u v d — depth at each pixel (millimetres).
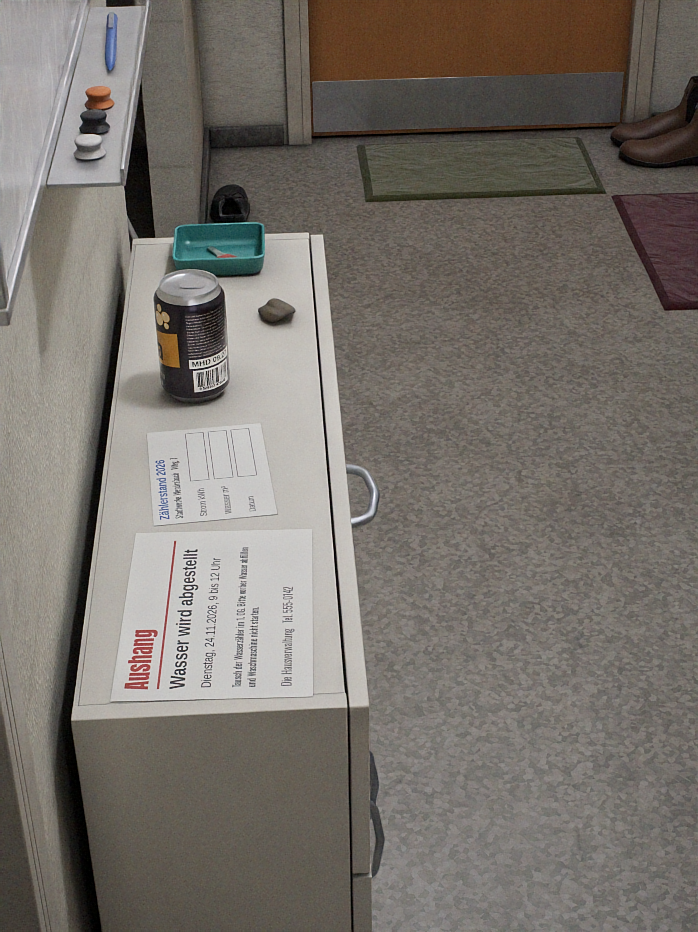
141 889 1257
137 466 1432
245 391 1538
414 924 2084
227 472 1421
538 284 3583
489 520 2832
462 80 4234
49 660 1175
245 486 1402
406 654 2532
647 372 3255
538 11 4145
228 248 1791
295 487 1401
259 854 1243
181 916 1277
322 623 1245
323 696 1174
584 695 2448
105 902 1263
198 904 1271
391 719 2408
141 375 1565
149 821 1217
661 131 4198
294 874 1258
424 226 3840
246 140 4250
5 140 1005
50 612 1189
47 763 1145
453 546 2769
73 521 1338
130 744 1172
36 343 1176
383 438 3059
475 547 2766
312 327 1642
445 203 3949
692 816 2237
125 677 1194
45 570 1174
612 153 4197
